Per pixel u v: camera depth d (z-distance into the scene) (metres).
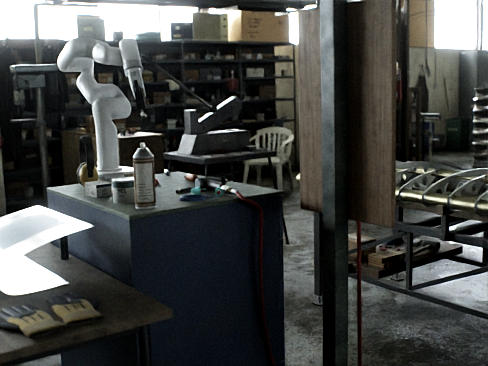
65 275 2.000
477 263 3.875
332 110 1.903
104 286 1.879
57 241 2.432
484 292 4.107
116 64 2.635
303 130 2.109
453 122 12.033
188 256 2.029
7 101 7.106
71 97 7.914
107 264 2.061
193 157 5.102
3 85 7.067
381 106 1.824
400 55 8.579
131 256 1.908
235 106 5.589
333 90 1.890
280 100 9.615
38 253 2.276
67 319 1.577
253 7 8.106
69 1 6.678
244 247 2.160
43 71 6.283
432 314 3.762
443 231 3.128
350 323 3.675
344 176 1.951
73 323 1.576
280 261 2.266
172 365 2.039
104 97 2.837
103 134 2.768
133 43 2.579
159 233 1.956
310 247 5.388
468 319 3.658
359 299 2.090
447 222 3.119
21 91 6.238
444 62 12.760
